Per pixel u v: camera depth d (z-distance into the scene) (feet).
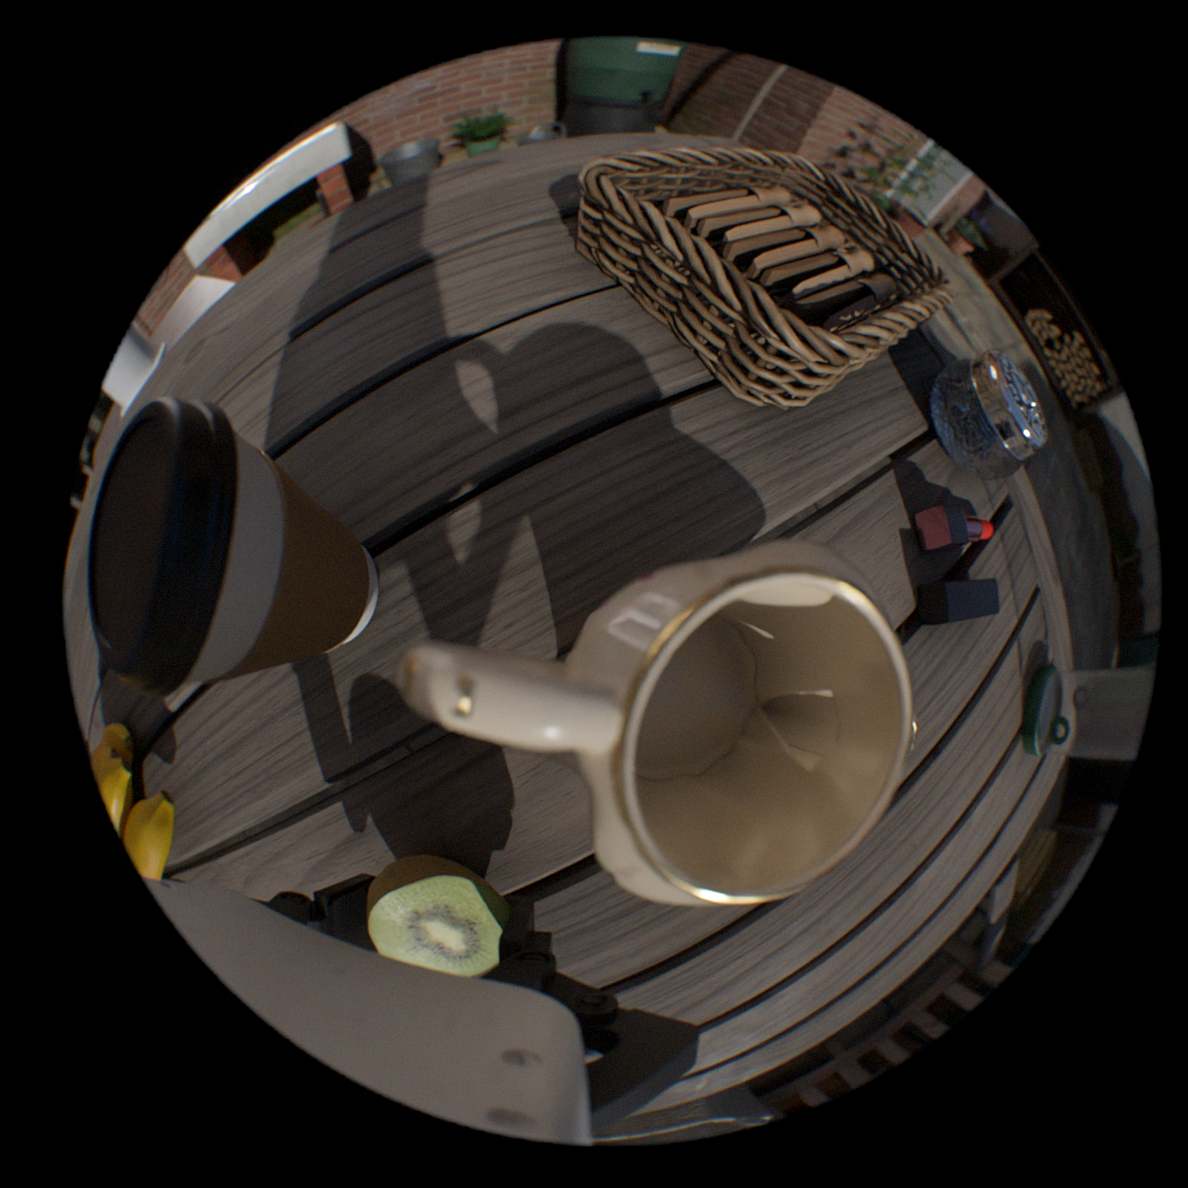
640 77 1.929
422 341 0.501
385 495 0.470
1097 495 5.082
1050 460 4.305
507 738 0.166
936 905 0.508
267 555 0.205
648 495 0.513
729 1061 0.414
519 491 0.494
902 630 0.567
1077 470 4.739
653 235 0.401
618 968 0.430
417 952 0.289
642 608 0.209
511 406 0.503
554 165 0.592
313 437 0.463
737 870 0.233
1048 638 0.622
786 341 0.396
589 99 2.489
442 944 0.308
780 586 0.274
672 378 0.537
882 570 0.550
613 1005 0.191
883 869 0.497
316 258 0.497
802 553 0.222
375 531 0.464
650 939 0.442
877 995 0.462
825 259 0.520
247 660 0.211
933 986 1.086
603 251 0.524
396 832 0.424
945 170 2.339
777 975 0.453
